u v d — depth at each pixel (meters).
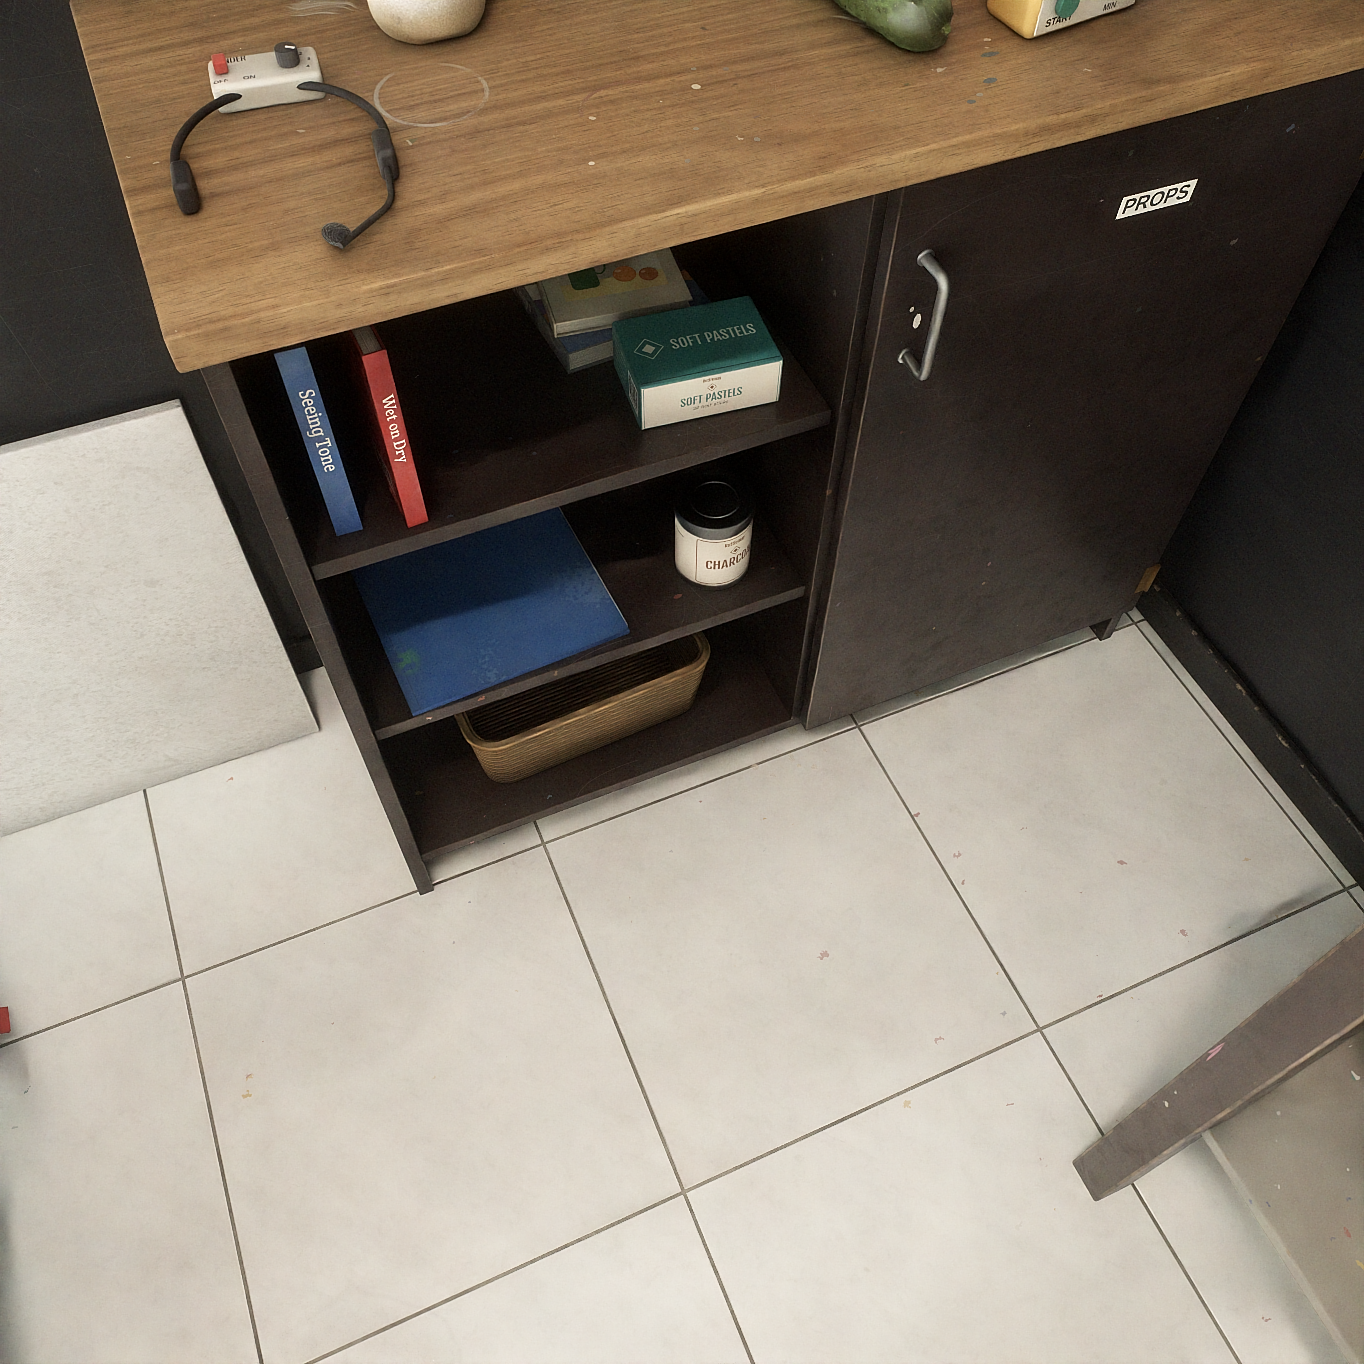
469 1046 1.349
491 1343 1.185
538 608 1.250
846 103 0.844
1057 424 1.178
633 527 1.322
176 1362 1.173
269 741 1.552
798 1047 1.353
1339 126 1.002
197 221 0.760
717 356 1.034
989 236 0.937
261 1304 1.202
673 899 1.452
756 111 0.837
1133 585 1.533
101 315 1.130
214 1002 1.374
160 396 1.223
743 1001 1.382
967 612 1.408
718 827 1.507
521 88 0.850
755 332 1.053
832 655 1.358
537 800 1.414
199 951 1.408
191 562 1.333
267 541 1.434
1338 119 0.995
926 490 1.176
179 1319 1.194
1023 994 1.391
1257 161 0.995
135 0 0.911
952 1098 1.323
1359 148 1.035
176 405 1.215
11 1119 1.299
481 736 1.453
